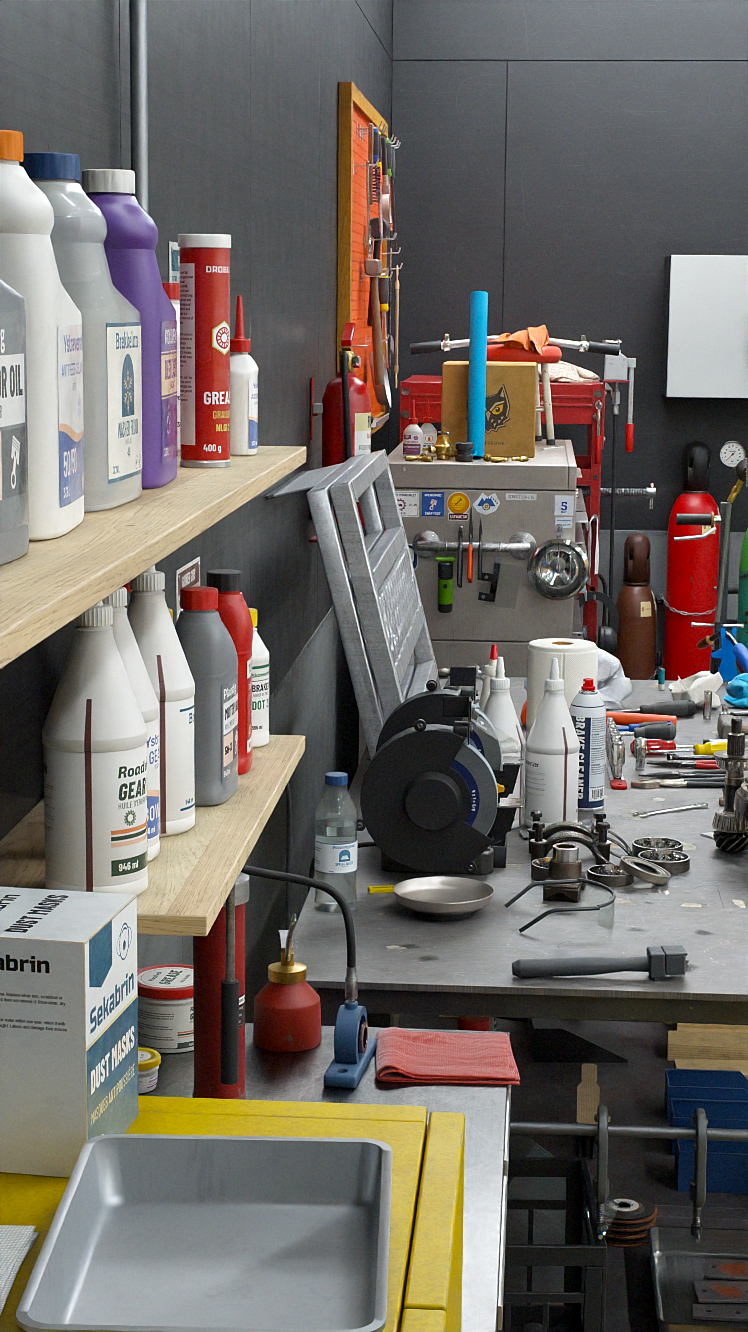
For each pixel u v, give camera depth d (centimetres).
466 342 641.2
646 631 745.1
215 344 224.0
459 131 738.7
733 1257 370.9
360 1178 164.6
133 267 196.1
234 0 362.1
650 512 754.9
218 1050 241.5
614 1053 472.2
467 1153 233.1
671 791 407.2
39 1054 168.5
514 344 627.1
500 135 737.9
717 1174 398.3
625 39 729.8
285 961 265.4
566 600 563.2
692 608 737.8
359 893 335.1
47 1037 168.1
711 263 708.3
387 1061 255.9
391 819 338.1
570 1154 416.2
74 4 239.5
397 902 330.2
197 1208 164.0
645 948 307.8
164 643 214.1
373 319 598.7
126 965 177.7
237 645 241.1
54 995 167.5
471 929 316.4
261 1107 185.1
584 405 671.6
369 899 331.8
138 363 188.2
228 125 358.3
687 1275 364.1
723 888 339.8
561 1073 460.0
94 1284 151.2
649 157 735.5
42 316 154.0
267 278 413.7
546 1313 311.1
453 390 582.4
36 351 154.0
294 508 468.5
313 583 512.2
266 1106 185.3
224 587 240.4
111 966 173.5
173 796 215.4
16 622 117.3
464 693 366.2
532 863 344.4
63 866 191.7
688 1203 394.0
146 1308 147.7
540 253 743.4
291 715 471.3
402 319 750.5
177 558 316.5
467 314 748.6
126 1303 148.4
